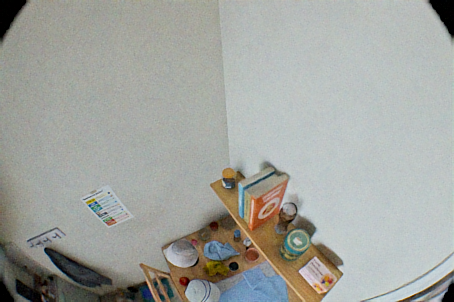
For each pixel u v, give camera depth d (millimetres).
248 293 799
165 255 1043
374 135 245
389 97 181
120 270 1009
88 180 564
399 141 189
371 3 95
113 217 740
